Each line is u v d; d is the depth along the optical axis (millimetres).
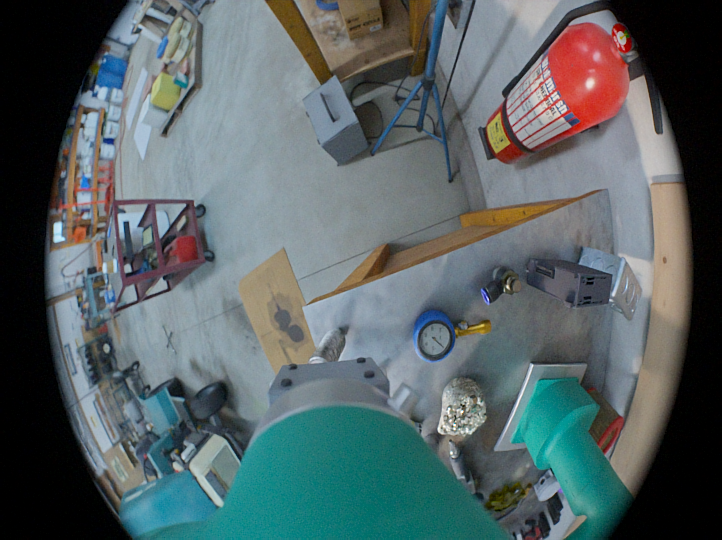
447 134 1018
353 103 1068
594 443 126
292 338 1360
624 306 133
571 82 135
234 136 1211
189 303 1538
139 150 1451
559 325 246
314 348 1343
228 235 1334
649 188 97
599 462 97
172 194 1402
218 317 1476
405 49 780
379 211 1147
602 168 202
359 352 303
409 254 812
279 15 401
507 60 360
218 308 1460
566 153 297
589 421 175
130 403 1821
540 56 197
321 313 303
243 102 1161
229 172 1259
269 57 1078
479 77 534
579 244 221
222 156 1250
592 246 215
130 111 1434
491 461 303
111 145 1574
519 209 465
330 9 768
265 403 1533
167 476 688
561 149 309
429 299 275
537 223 233
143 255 920
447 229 1103
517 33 270
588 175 248
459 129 843
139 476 2322
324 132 801
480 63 488
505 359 269
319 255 1240
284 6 378
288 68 1078
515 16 242
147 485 523
